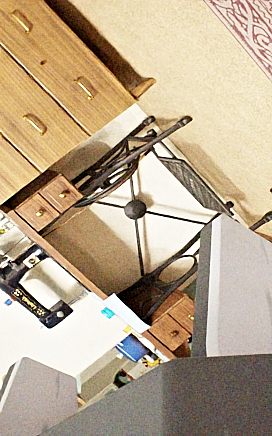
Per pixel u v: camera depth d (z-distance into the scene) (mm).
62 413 193
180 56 2075
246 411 95
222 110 2203
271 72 1726
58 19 2200
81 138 2315
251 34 1631
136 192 2906
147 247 2976
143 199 2924
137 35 2175
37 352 2882
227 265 143
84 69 2269
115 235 2909
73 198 2326
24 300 2525
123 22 2163
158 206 2957
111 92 2321
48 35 2199
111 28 2284
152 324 2552
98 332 2971
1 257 2455
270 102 1895
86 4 2254
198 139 2625
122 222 2909
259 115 2025
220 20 1682
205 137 2547
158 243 2992
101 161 2667
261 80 1820
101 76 2296
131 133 2741
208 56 1931
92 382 5424
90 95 2265
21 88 2204
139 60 2358
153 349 2594
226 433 92
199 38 1872
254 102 1973
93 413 113
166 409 98
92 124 2320
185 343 2730
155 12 1928
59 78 2244
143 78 2487
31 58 2195
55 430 119
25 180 2272
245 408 95
